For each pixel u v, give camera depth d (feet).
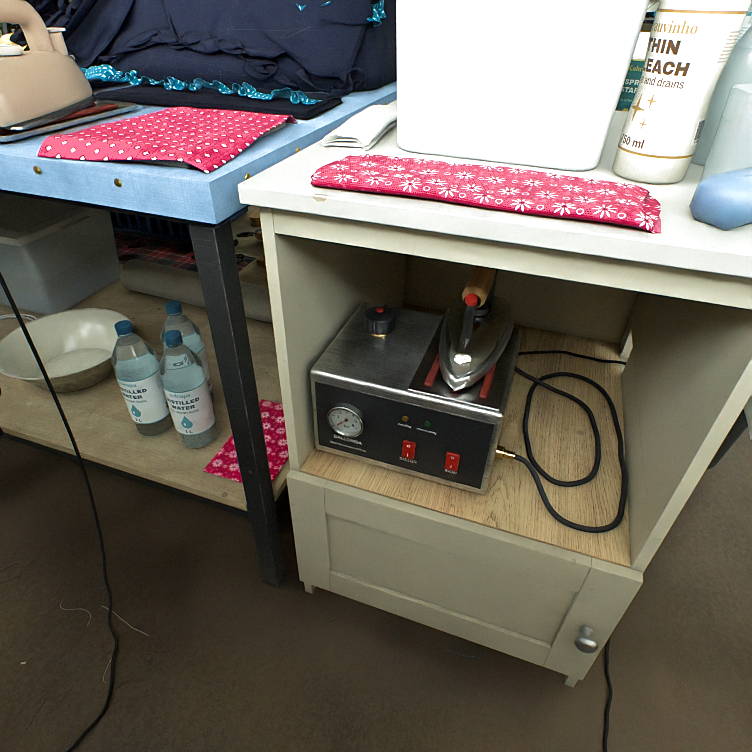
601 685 3.205
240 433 2.775
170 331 3.155
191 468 3.417
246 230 6.731
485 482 2.607
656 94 1.802
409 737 2.967
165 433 3.679
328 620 3.507
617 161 2.009
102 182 2.026
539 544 2.507
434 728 3.005
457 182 1.820
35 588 3.660
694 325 2.300
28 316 4.913
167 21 3.467
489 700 3.128
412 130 2.200
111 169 1.979
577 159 2.032
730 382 1.787
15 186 2.201
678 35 1.681
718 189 1.542
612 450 3.015
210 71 3.493
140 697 3.112
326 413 2.706
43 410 3.856
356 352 2.703
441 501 2.697
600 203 1.616
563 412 3.279
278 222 1.986
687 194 1.861
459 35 1.928
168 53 3.541
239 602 3.600
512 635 2.976
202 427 3.468
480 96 2.025
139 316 4.960
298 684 3.183
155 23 3.500
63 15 3.700
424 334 2.853
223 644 3.369
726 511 4.294
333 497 2.795
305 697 3.126
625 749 2.936
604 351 3.841
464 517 2.618
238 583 3.713
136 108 2.823
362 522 2.837
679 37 1.682
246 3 3.246
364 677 3.221
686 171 1.955
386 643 3.390
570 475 2.855
